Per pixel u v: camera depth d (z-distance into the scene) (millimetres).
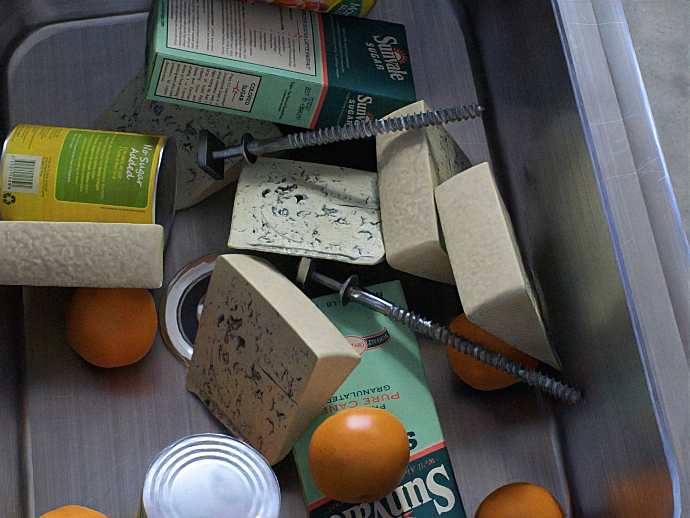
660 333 798
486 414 983
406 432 895
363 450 868
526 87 975
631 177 840
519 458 970
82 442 975
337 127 993
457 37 1116
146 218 980
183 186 1050
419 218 953
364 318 965
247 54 998
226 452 865
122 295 960
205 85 993
